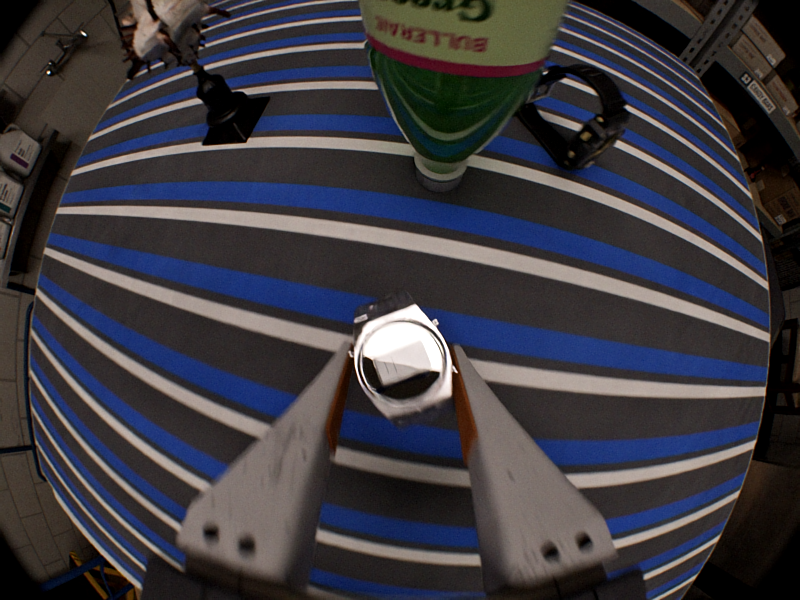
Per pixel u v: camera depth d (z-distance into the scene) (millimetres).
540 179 180
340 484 152
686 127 190
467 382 107
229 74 220
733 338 148
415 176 183
